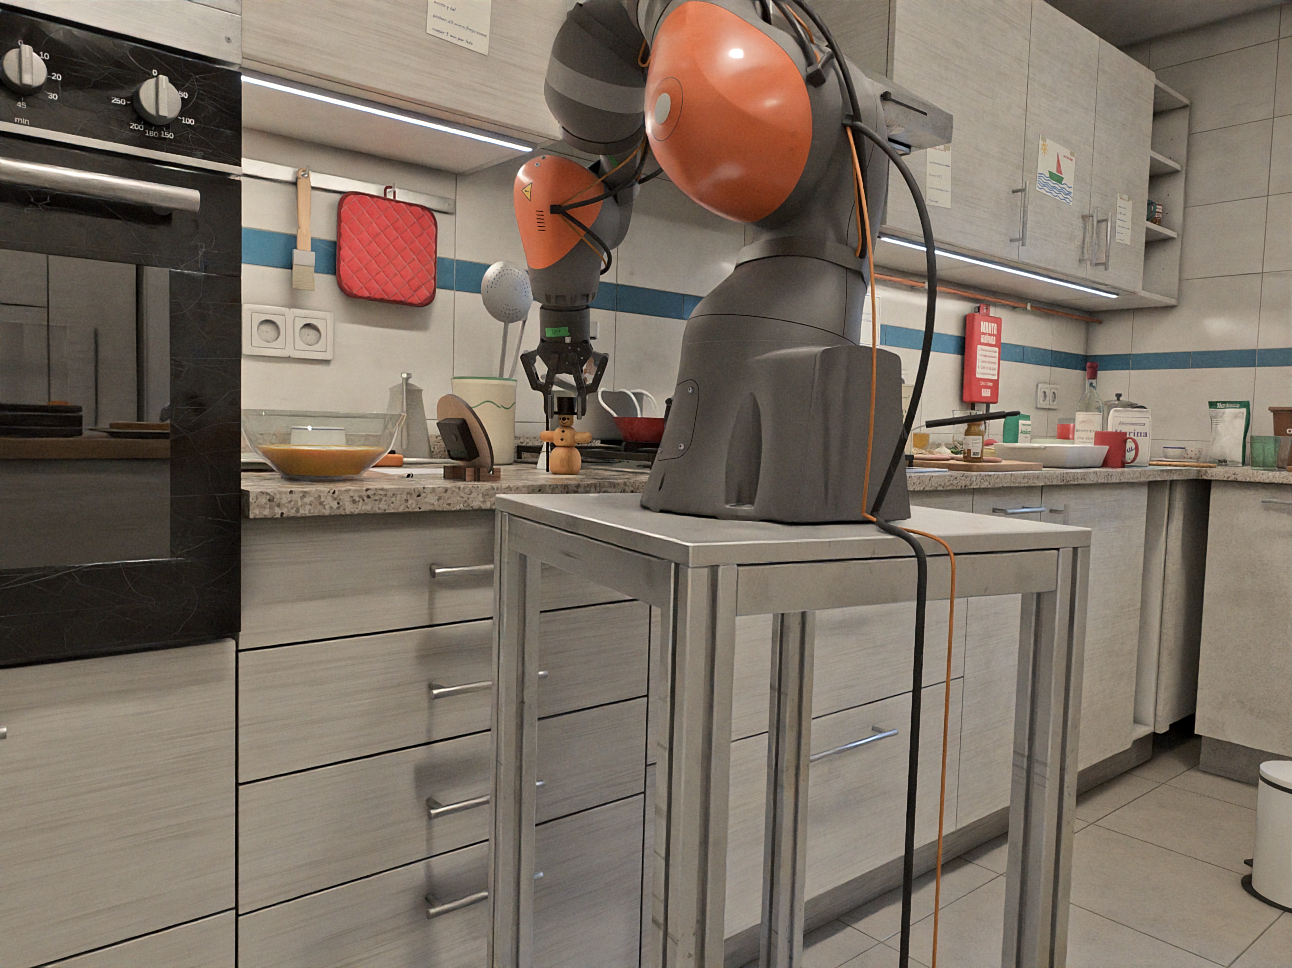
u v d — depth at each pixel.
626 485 1.314
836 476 0.787
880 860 1.852
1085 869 2.127
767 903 1.204
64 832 0.929
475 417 1.205
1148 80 2.963
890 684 1.833
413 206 1.703
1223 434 3.011
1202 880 2.090
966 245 2.355
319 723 1.091
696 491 0.829
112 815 0.956
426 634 1.173
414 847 1.182
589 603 1.337
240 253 0.978
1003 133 2.432
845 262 0.853
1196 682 2.952
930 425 1.925
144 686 0.967
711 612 0.660
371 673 1.128
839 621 1.715
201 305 0.957
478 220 1.830
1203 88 3.211
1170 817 2.432
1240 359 3.142
